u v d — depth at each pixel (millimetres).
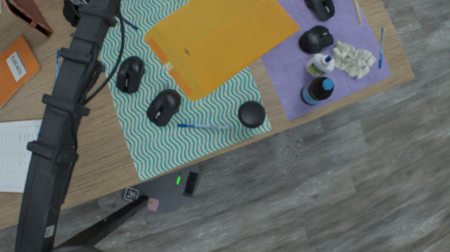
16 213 860
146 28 896
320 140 1637
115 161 872
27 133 872
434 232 1600
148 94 876
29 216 384
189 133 877
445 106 1651
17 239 381
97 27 407
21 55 881
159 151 874
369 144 1636
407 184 1621
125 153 874
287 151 1632
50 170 388
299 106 881
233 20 890
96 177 869
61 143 384
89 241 724
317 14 883
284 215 1611
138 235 1603
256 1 896
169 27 892
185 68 888
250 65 890
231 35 888
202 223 1609
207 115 871
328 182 1623
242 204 1615
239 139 876
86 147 875
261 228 1607
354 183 1622
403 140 1637
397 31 1680
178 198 1458
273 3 898
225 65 884
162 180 1464
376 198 1616
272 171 1626
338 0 903
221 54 885
